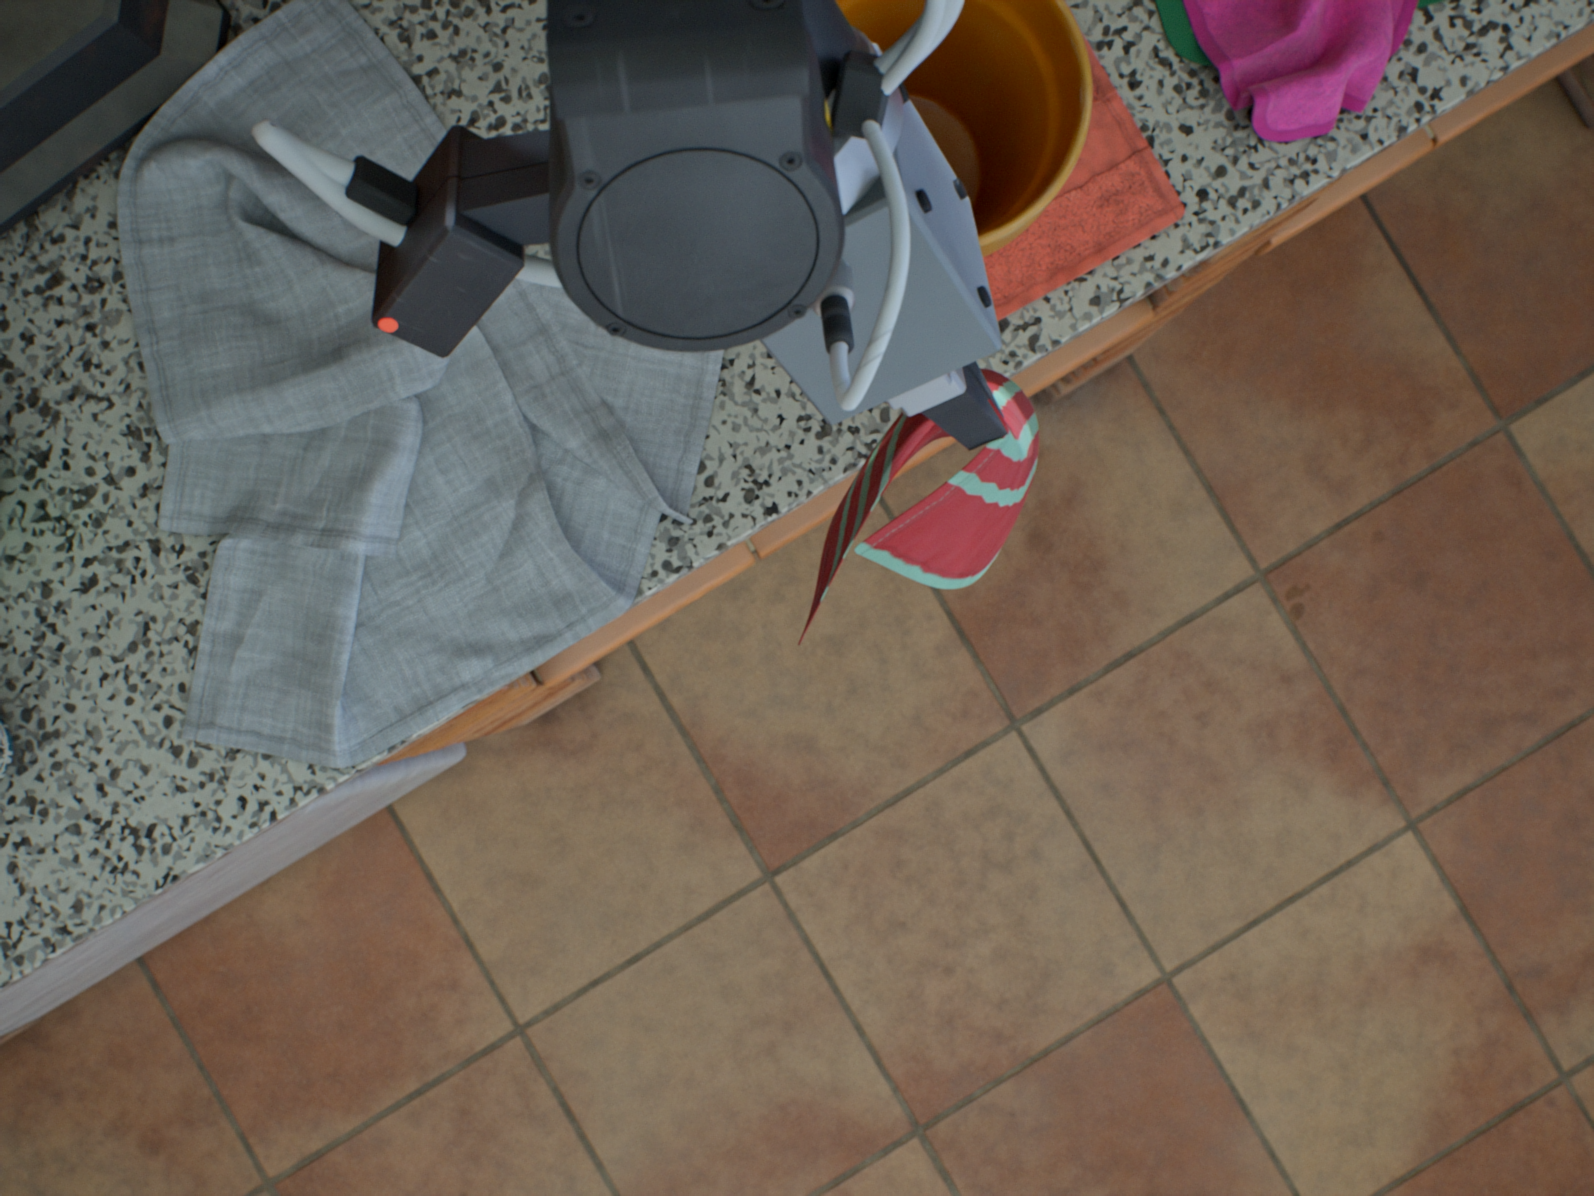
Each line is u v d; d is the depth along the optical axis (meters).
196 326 0.775
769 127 0.277
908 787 1.695
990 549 0.571
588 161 0.280
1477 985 1.689
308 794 0.775
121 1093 1.678
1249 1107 1.683
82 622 0.778
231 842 0.774
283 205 0.763
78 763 0.775
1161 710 1.698
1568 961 1.690
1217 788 1.695
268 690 0.775
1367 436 1.710
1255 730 1.698
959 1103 1.683
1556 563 1.706
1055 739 1.696
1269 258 1.716
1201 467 1.708
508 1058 1.682
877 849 1.691
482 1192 1.676
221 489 0.778
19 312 0.783
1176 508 1.706
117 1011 1.681
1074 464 1.707
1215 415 1.710
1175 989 1.689
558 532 0.760
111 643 0.777
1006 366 0.784
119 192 0.783
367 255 0.778
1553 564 1.706
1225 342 1.713
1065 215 0.783
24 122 0.742
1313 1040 1.686
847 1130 1.681
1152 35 0.791
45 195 0.775
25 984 1.084
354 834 1.689
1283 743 1.697
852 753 1.695
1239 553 1.705
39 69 0.722
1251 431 1.709
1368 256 1.717
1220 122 0.789
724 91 0.270
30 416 0.781
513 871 1.689
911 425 0.559
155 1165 1.676
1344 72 0.757
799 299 0.312
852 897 1.689
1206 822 1.694
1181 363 1.712
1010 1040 1.685
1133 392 1.710
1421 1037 1.687
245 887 1.560
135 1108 1.678
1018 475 0.514
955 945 1.688
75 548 0.779
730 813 1.693
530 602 0.778
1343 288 1.715
